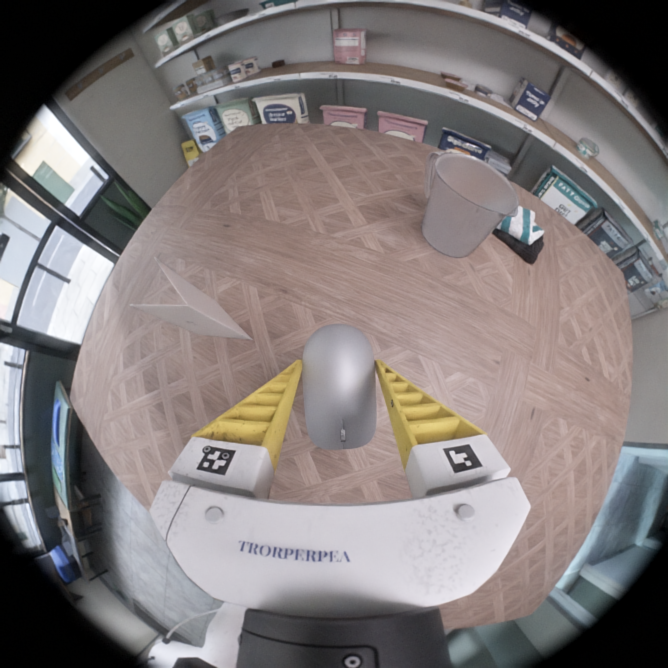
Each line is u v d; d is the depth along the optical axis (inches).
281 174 18.94
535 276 15.13
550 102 10.97
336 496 12.22
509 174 29.76
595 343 13.29
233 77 18.44
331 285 15.51
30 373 20.74
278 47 17.19
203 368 14.55
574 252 15.74
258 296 15.61
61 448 24.86
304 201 17.66
